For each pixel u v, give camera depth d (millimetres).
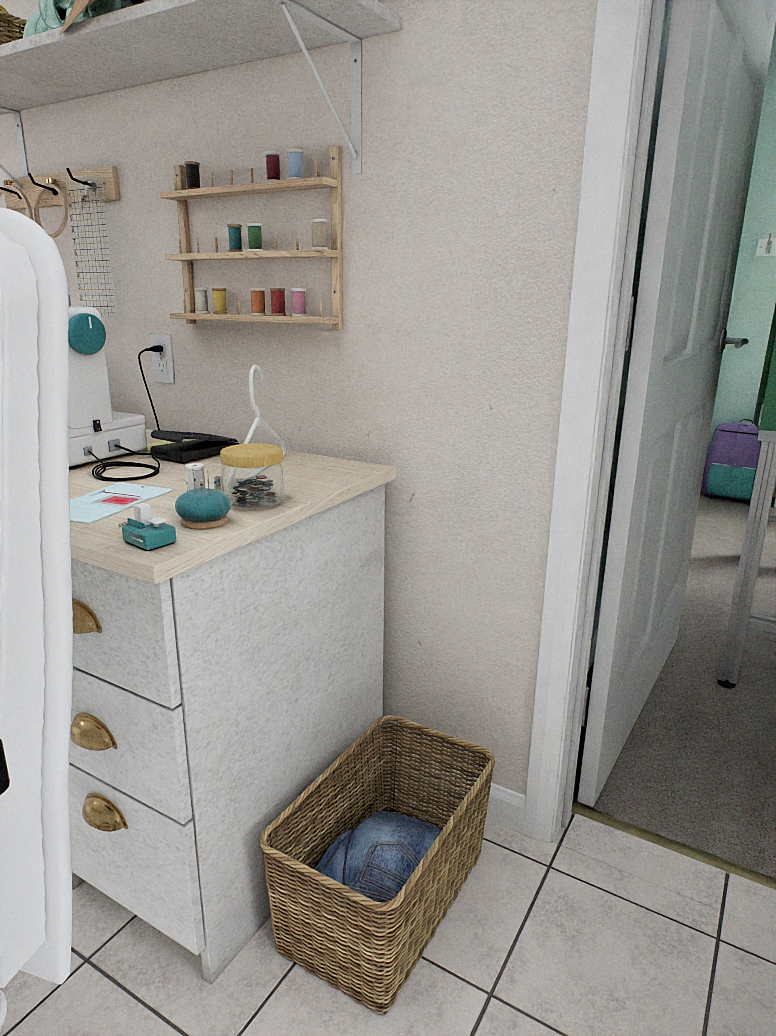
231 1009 1068
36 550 683
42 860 736
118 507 1048
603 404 1135
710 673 2022
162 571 845
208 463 1331
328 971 1091
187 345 1565
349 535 1240
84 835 1155
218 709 1005
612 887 1292
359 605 1315
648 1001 1084
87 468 1288
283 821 1144
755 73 1576
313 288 1348
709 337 1738
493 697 1381
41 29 1262
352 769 1322
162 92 1414
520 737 1373
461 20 1075
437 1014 1063
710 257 1495
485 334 1190
